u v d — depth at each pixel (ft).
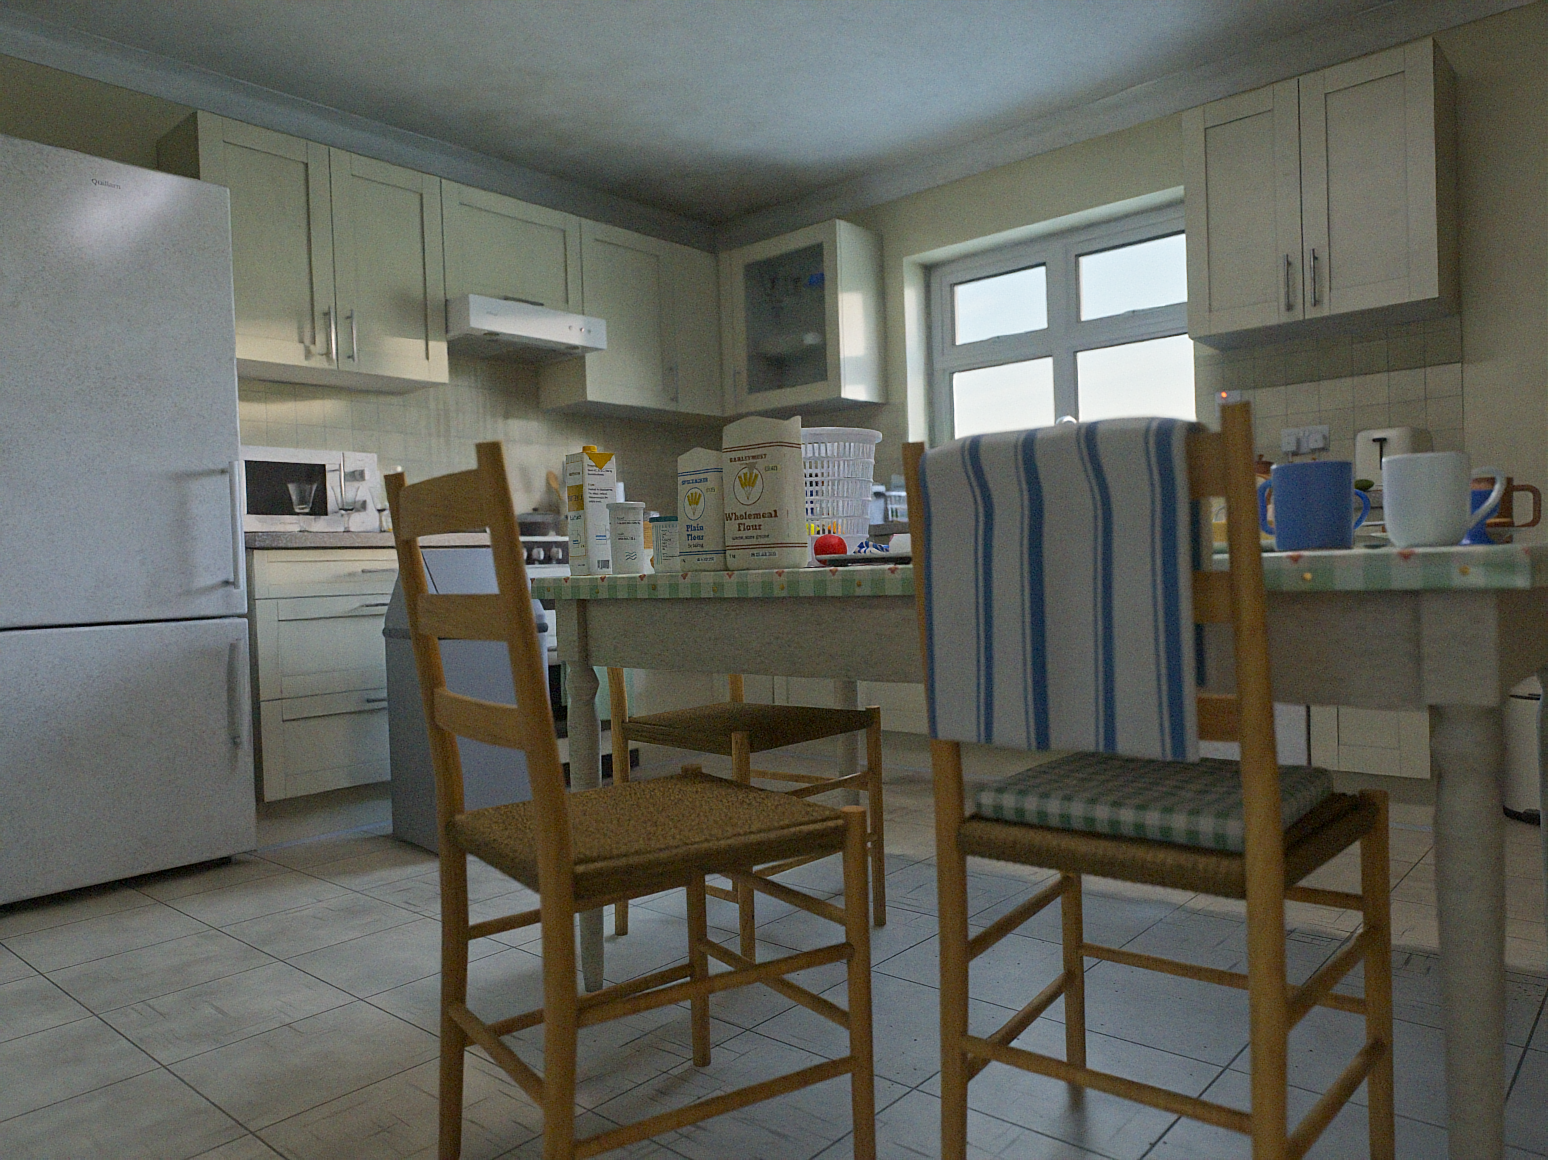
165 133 11.127
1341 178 10.287
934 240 14.514
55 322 8.509
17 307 8.320
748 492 5.383
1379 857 4.295
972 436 3.692
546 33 10.642
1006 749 12.146
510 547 3.569
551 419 14.708
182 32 10.384
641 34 10.726
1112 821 3.835
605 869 3.769
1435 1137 4.536
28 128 10.224
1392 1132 4.326
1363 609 3.606
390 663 10.282
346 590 10.541
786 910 7.836
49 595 8.452
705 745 6.700
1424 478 3.736
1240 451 3.236
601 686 12.488
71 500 8.574
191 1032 6.043
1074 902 5.134
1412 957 6.531
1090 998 6.087
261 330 10.822
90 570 8.667
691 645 5.755
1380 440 9.950
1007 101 12.585
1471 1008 3.399
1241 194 10.895
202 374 9.328
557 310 12.992
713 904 8.035
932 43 11.117
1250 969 3.428
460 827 4.446
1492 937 3.376
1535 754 9.481
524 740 3.644
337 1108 5.111
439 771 4.590
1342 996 4.430
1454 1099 3.457
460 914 4.614
